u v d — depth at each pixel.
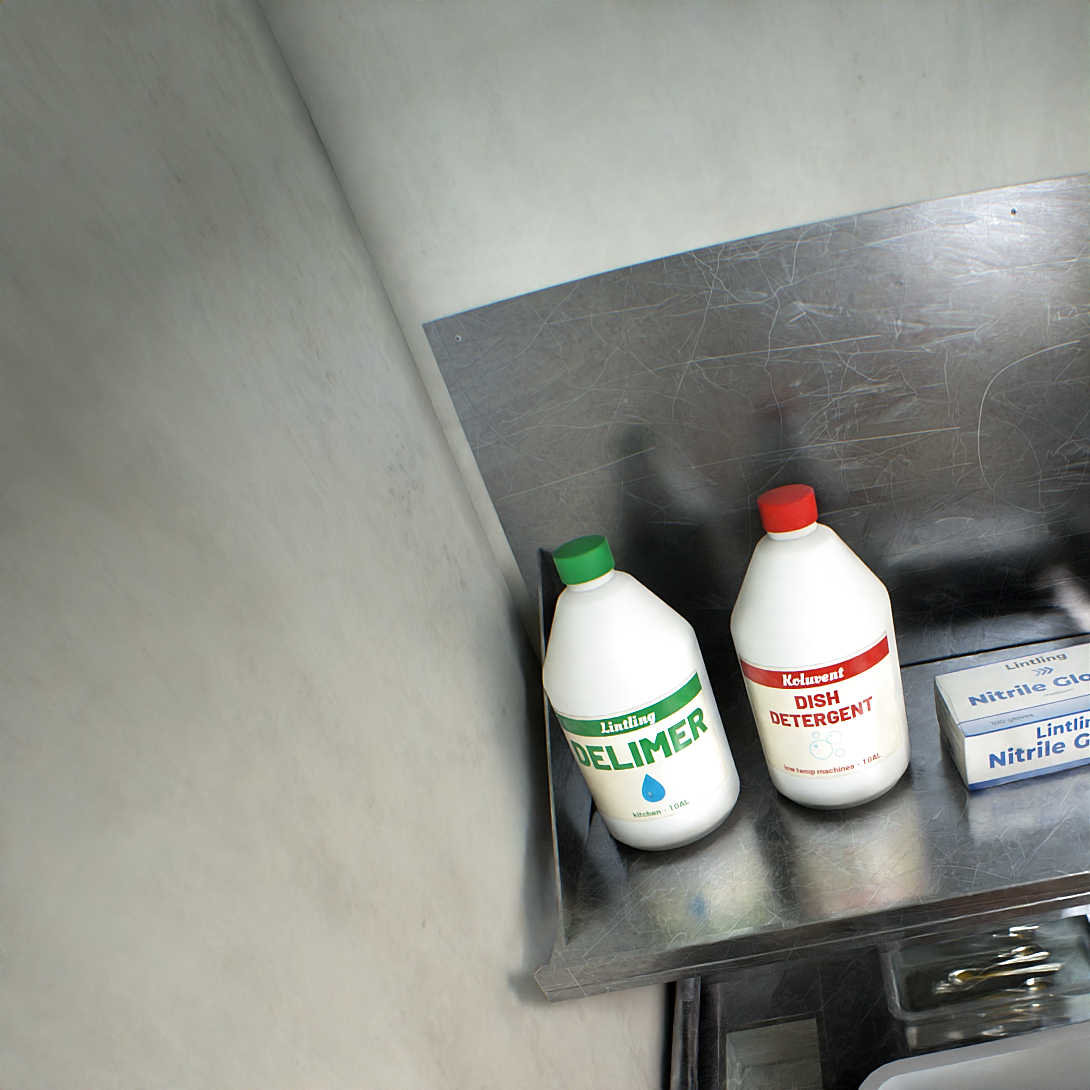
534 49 0.592
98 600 0.359
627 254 0.697
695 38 0.596
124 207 0.406
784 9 0.589
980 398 0.810
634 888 0.812
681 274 0.711
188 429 0.431
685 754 0.777
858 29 0.600
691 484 0.849
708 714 0.788
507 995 0.746
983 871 0.745
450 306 0.709
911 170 0.669
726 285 0.721
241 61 0.528
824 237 0.700
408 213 0.655
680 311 0.733
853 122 0.642
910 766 0.872
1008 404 0.816
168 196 0.439
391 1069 0.545
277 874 0.464
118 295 0.393
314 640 0.533
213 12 0.508
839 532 0.899
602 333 0.739
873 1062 1.184
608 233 0.684
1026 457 0.855
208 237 0.467
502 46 0.589
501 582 0.890
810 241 0.702
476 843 0.738
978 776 0.814
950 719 0.821
